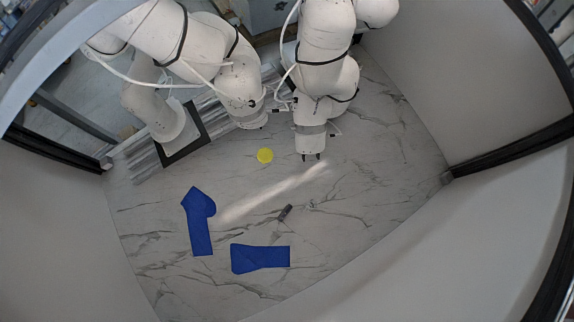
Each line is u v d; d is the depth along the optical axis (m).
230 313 0.540
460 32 0.367
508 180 0.310
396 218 0.612
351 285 0.433
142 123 1.468
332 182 0.641
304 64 0.327
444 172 0.645
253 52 0.342
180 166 0.651
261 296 0.556
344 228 0.607
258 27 1.465
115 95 1.542
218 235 0.600
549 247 0.099
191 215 0.610
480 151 0.488
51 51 0.054
